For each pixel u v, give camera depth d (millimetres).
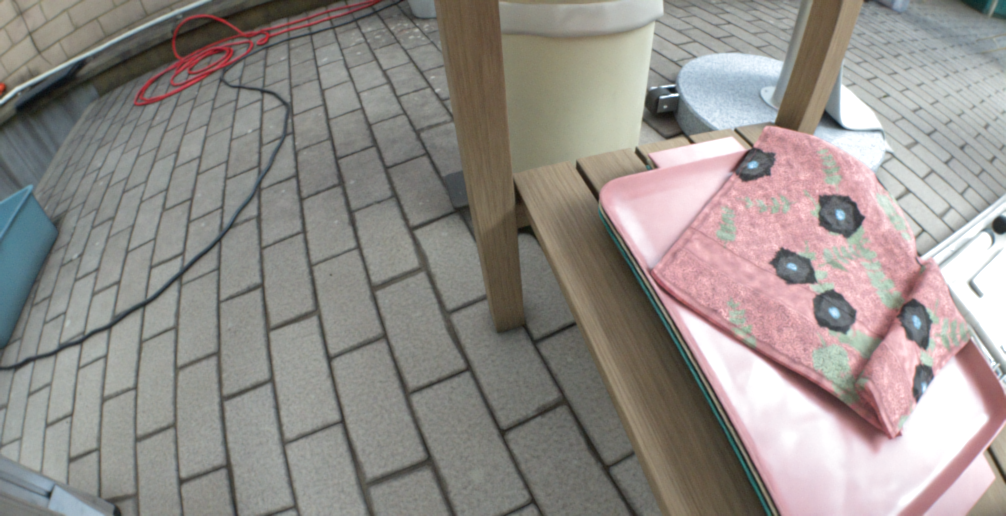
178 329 629
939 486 193
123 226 825
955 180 785
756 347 286
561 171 451
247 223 787
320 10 1695
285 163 908
